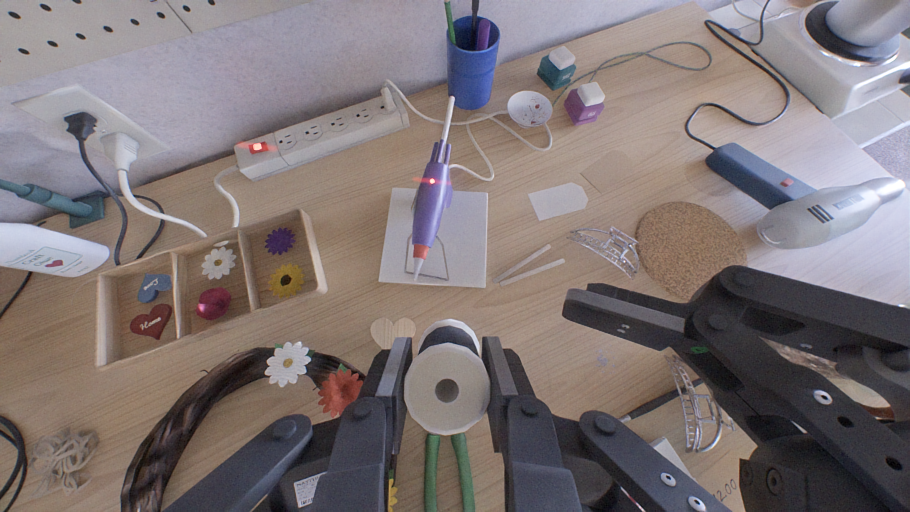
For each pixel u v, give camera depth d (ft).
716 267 1.281
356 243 1.337
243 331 1.200
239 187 1.434
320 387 1.050
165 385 1.129
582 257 1.320
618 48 1.789
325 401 0.944
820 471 0.223
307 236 1.244
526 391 0.302
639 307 0.321
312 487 0.227
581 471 0.230
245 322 1.186
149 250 1.319
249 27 1.120
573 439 0.245
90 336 1.189
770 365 0.262
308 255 1.302
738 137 1.560
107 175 1.387
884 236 1.365
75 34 0.890
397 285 1.271
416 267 0.955
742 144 1.544
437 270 1.270
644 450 0.217
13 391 1.118
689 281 1.258
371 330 1.186
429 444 1.025
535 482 0.178
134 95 1.154
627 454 0.214
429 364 0.313
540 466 0.191
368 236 1.349
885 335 0.252
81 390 1.121
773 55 1.830
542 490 0.173
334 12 1.196
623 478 0.202
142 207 1.217
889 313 0.259
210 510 0.175
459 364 0.313
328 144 1.429
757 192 1.351
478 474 1.037
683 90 1.673
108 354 1.112
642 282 1.282
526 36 1.719
